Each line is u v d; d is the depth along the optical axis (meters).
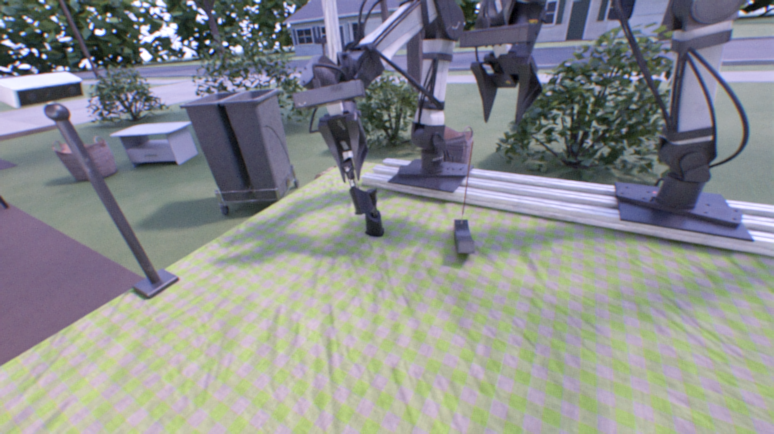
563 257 0.608
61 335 0.531
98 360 0.481
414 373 0.425
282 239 0.739
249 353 0.472
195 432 0.380
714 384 0.383
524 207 0.756
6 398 0.438
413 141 0.868
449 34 0.716
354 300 0.550
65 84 0.450
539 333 0.464
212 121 2.175
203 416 0.396
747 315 0.464
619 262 0.584
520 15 0.585
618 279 0.547
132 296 0.603
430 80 0.754
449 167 0.928
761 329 0.443
